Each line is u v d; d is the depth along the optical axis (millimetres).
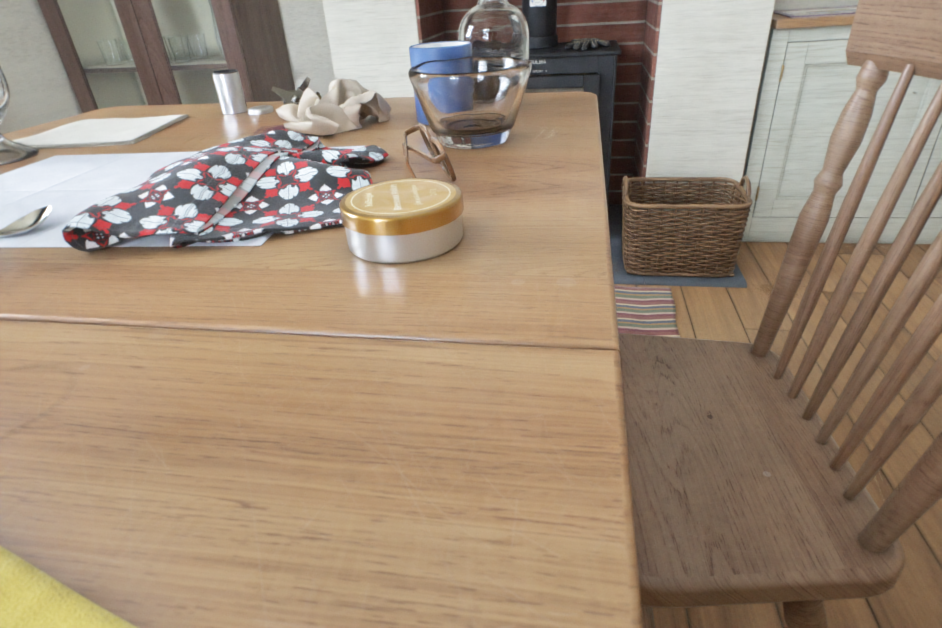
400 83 2093
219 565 191
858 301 1759
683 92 1941
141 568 192
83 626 169
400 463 227
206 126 860
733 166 2032
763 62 1912
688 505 576
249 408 263
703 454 635
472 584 180
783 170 2035
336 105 748
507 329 310
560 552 188
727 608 944
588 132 683
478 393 263
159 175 515
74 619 171
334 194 506
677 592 504
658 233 1878
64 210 537
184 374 290
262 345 310
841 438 1262
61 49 2282
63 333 335
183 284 383
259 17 2272
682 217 2014
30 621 172
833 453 625
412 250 385
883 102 1881
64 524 210
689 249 1888
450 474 221
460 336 307
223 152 522
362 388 271
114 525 208
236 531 203
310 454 235
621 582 177
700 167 2054
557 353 287
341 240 433
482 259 389
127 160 697
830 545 527
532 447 231
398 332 314
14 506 220
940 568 986
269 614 175
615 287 1910
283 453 236
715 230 1956
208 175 487
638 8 2185
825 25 1779
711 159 2033
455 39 2355
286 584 183
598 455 225
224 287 375
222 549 196
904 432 511
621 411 248
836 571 506
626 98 2352
